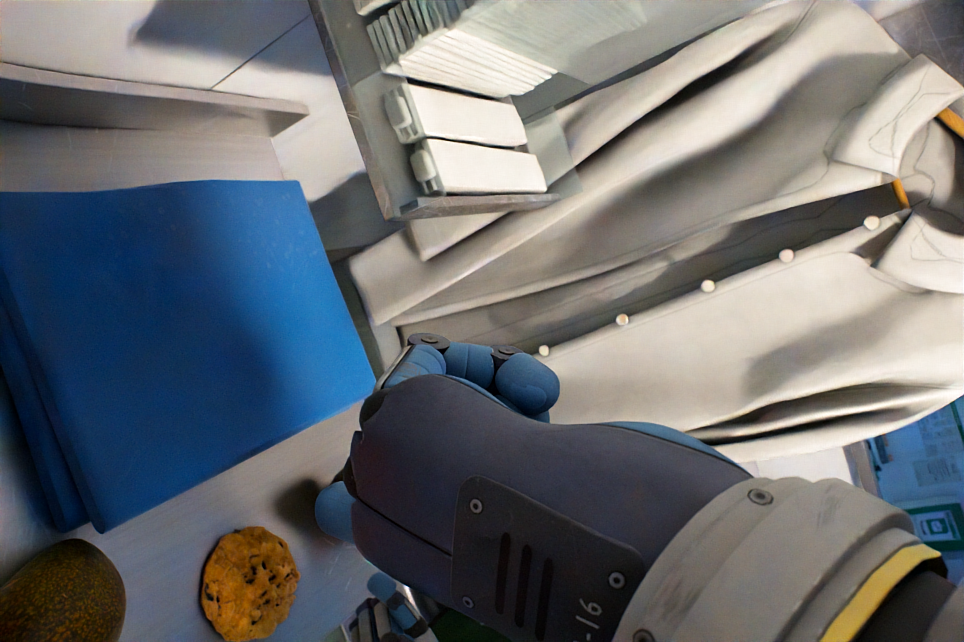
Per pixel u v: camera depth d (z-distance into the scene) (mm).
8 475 400
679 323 785
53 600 345
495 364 187
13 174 456
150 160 561
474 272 961
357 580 621
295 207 618
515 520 123
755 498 104
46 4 381
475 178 405
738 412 751
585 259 864
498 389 187
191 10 437
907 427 5049
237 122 625
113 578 383
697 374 785
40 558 372
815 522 94
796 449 721
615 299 829
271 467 577
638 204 829
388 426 142
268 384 531
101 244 441
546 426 135
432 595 145
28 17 388
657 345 805
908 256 643
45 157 479
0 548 388
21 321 389
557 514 119
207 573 487
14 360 401
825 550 89
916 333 658
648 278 805
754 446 741
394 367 168
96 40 429
